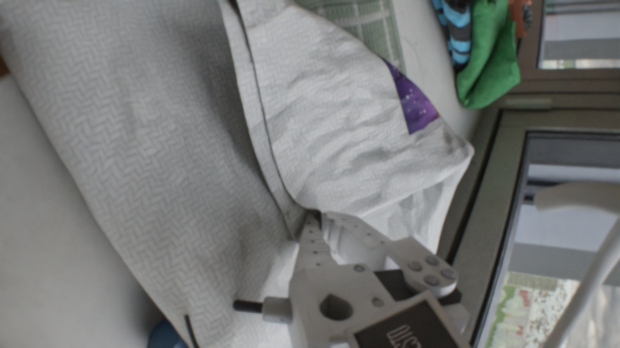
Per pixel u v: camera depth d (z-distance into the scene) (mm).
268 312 142
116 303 143
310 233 186
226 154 164
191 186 142
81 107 111
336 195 217
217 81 169
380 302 131
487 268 368
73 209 128
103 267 139
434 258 150
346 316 133
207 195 148
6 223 108
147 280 129
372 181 218
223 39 169
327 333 116
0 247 107
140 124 129
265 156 171
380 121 209
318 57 172
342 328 118
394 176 218
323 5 234
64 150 112
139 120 128
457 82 467
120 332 145
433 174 223
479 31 389
